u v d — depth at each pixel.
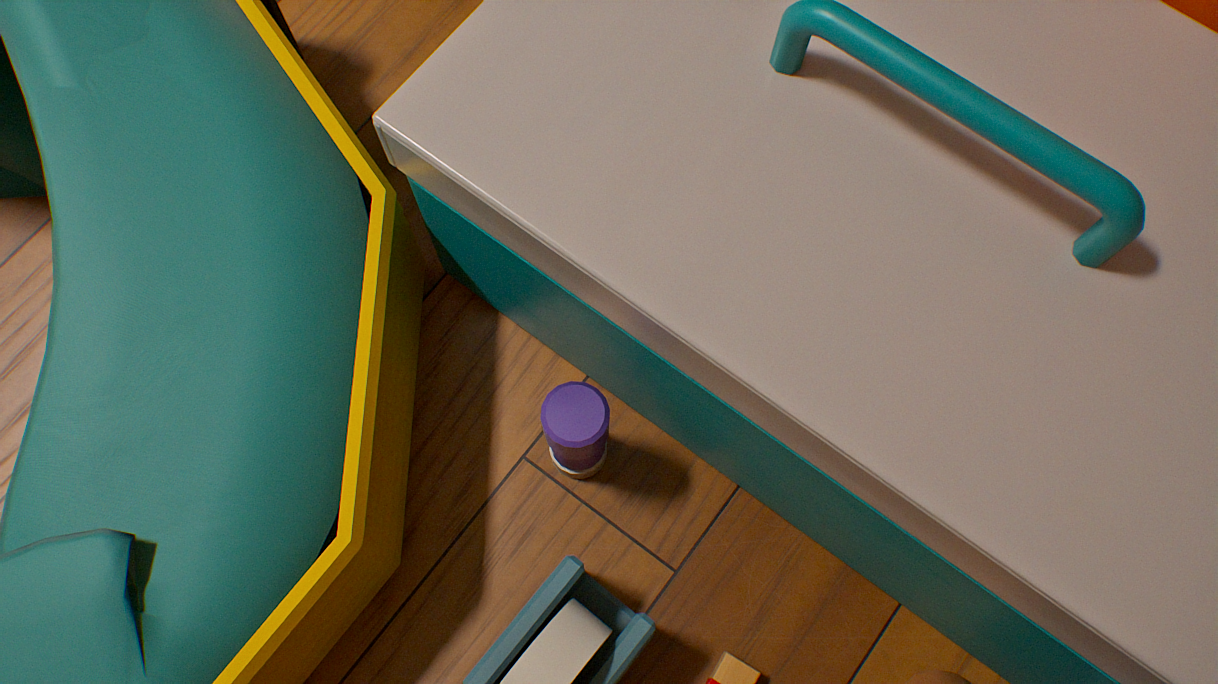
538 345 0.458
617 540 0.430
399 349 0.419
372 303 0.378
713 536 0.431
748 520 0.434
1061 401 0.313
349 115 0.494
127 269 0.366
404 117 0.341
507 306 0.439
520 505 0.434
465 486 0.437
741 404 0.336
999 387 0.314
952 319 0.321
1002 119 0.302
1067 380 0.315
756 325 0.319
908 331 0.319
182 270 0.371
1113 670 0.312
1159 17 0.359
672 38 0.353
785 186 0.335
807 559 0.429
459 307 0.463
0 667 0.330
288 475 0.359
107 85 0.386
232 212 0.381
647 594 0.423
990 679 0.414
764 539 0.431
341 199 0.394
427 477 0.438
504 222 0.341
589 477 0.439
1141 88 0.349
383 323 0.380
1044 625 0.320
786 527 0.433
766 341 0.318
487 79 0.347
